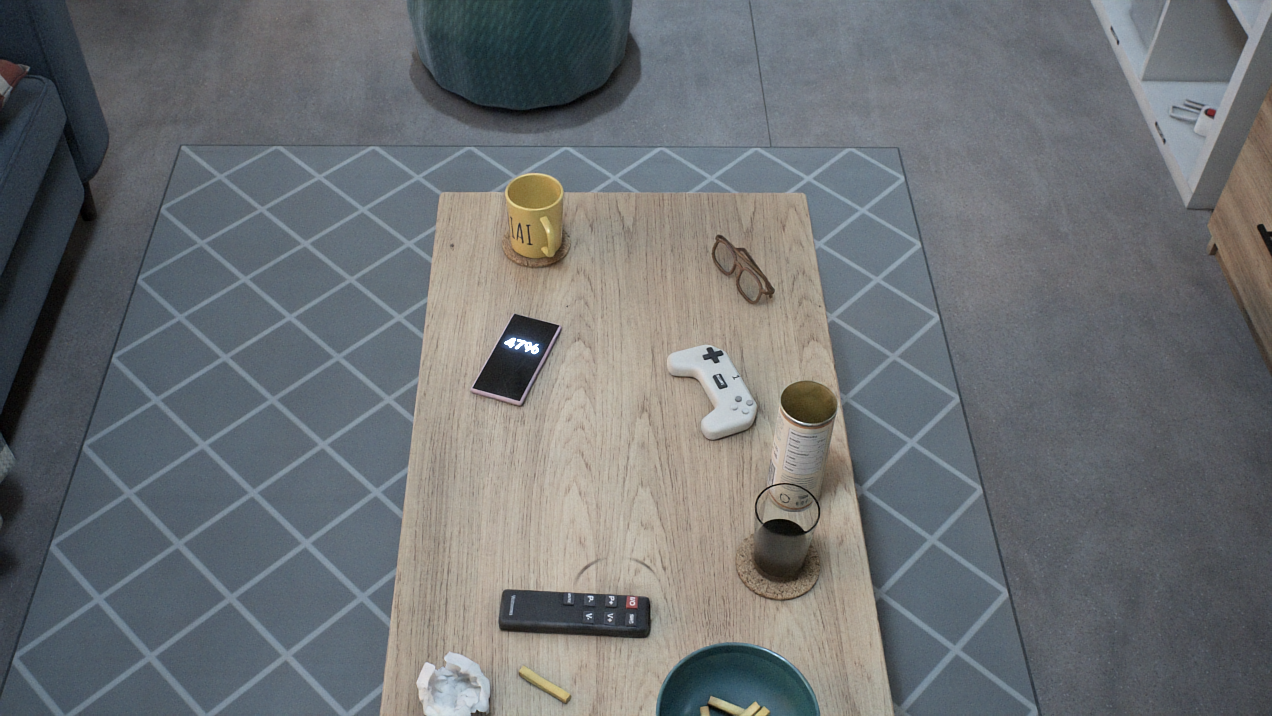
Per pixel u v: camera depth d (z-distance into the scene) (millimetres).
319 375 2337
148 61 2964
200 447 2222
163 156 2742
